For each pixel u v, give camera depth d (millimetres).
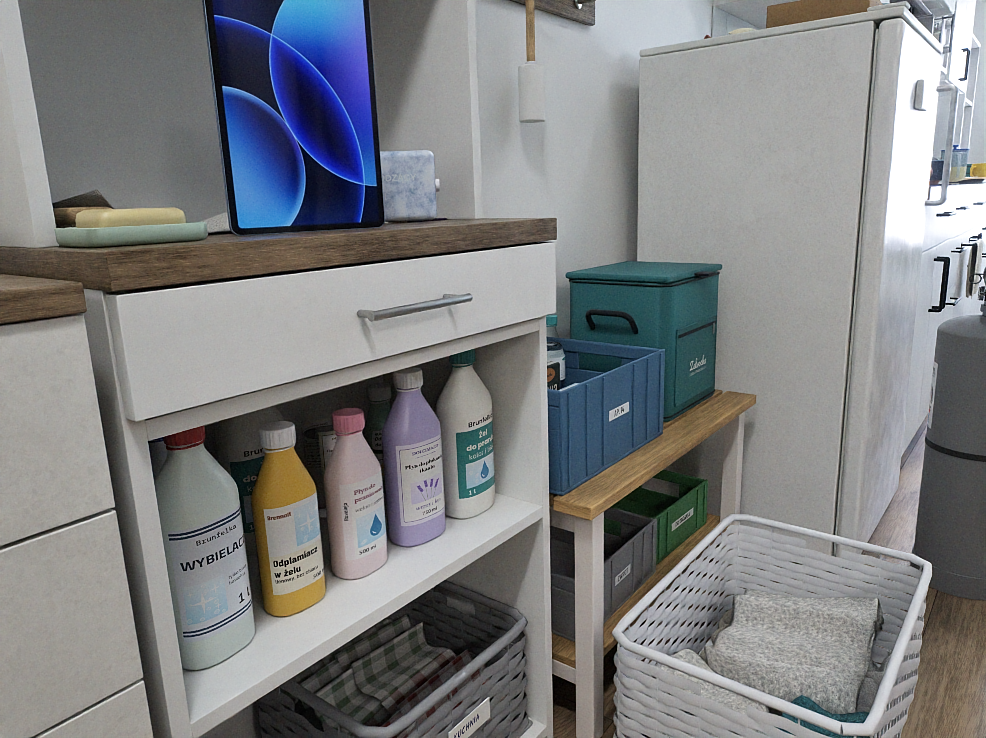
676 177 1731
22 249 618
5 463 486
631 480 1173
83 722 548
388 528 974
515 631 1081
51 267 587
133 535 595
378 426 1117
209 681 701
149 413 562
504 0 1391
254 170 705
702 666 1215
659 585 1230
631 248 1918
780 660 1207
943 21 3143
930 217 2079
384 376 1236
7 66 570
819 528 1685
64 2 791
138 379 552
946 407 1567
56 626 524
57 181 806
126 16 844
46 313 492
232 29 674
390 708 1064
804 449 1670
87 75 818
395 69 1082
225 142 685
